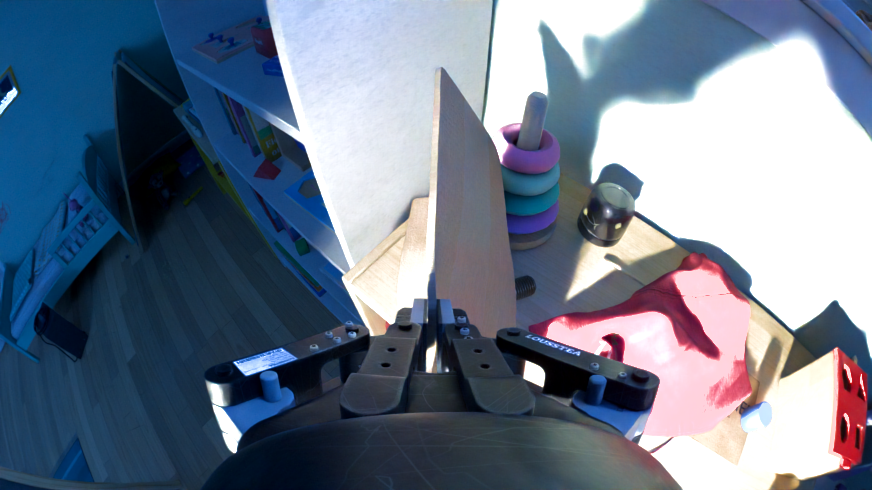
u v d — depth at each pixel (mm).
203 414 939
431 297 148
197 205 1593
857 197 152
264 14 681
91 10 742
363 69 278
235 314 1211
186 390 985
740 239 335
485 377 68
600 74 352
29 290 786
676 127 324
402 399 61
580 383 83
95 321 1087
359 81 284
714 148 300
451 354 95
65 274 994
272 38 403
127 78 1313
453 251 184
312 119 267
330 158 313
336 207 361
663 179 383
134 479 678
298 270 1162
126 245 1408
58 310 1067
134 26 1127
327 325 1209
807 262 254
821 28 97
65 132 1034
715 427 245
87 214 1113
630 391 71
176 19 484
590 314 324
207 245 1422
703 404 262
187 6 485
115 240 1429
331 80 258
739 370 275
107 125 1347
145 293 1230
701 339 300
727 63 225
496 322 234
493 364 78
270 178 681
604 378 77
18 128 612
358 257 453
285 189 666
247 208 1037
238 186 957
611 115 381
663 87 304
